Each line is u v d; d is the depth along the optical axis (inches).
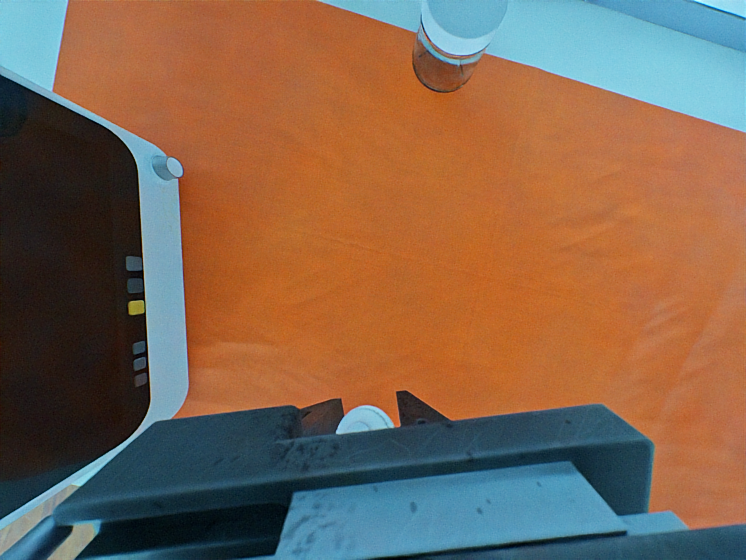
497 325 8.54
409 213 8.31
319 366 8.26
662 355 8.85
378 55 8.16
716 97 8.82
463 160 8.37
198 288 8.01
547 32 8.47
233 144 7.98
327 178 8.15
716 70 8.80
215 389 8.10
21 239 4.40
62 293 4.91
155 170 6.87
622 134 8.63
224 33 7.90
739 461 9.08
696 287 8.89
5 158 4.25
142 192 6.69
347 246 8.20
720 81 8.82
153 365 6.83
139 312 6.32
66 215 5.01
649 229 8.75
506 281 8.49
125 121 7.80
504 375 8.56
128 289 6.11
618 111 8.61
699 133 8.78
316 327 8.23
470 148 8.38
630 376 8.80
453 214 8.39
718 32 8.44
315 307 8.21
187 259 7.97
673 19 8.39
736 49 8.78
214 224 8.00
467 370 8.49
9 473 4.18
